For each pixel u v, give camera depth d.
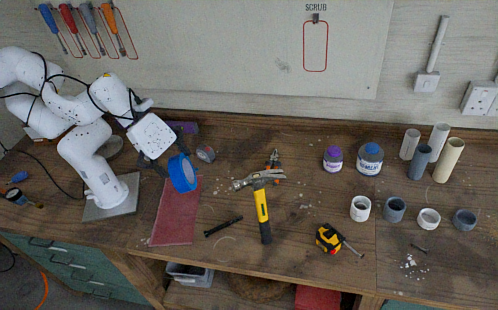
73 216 1.211
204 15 1.098
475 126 1.226
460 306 0.881
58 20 1.237
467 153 1.236
